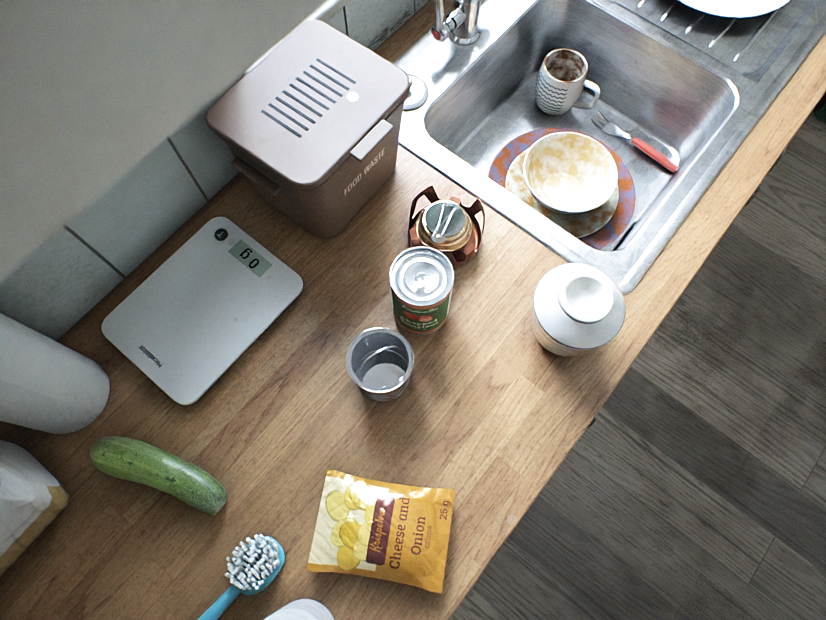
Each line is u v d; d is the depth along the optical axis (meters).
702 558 1.509
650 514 1.546
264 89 0.681
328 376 0.742
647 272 0.797
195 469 0.669
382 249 0.805
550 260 0.802
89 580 0.656
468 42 0.926
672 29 0.957
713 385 1.671
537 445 0.714
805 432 1.626
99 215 0.678
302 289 0.783
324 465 0.703
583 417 0.727
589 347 0.674
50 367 0.611
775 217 1.867
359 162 0.709
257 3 0.250
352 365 0.694
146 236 0.766
